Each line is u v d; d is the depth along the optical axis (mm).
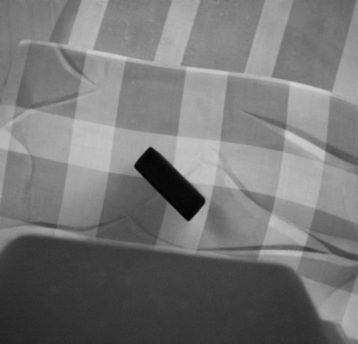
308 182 335
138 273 53
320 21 336
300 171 335
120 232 341
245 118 337
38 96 343
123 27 343
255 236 337
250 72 338
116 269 53
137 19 342
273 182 336
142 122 341
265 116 337
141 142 341
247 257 337
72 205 343
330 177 334
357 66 334
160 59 341
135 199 341
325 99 335
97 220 342
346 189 334
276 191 336
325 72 336
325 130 335
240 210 337
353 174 333
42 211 344
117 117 342
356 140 333
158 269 55
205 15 340
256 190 337
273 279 55
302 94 336
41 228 344
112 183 342
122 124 342
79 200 343
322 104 335
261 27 338
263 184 337
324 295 334
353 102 334
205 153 339
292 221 335
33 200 343
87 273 52
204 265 57
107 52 343
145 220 340
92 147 343
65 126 343
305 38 336
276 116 336
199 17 340
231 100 338
